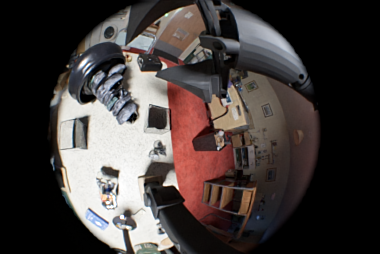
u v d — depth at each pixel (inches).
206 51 61.93
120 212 4.57
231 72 100.52
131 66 10.28
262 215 37.24
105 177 4.55
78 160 3.21
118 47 2.94
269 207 35.60
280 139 53.82
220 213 58.22
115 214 3.90
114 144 7.37
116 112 6.07
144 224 5.55
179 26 32.09
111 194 4.19
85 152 4.33
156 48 56.36
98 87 3.66
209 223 44.64
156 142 10.64
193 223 2.72
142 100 11.01
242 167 94.77
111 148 7.00
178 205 4.20
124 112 6.55
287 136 44.09
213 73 2.59
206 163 59.63
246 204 22.60
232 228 60.96
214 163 66.53
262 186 63.67
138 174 8.35
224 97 4.01
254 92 82.59
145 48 17.05
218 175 67.14
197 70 2.85
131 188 7.12
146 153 9.82
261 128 79.28
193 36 45.76
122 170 7.21
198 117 66.50
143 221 5.77
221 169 72.55
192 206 41.19
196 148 51.88
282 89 32.01
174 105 53.07
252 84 82.21
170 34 41.22
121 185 6.45
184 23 28.51
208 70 2.71
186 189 42.76
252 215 53.60
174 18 21.29
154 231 5.59
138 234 3.80
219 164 71.69
